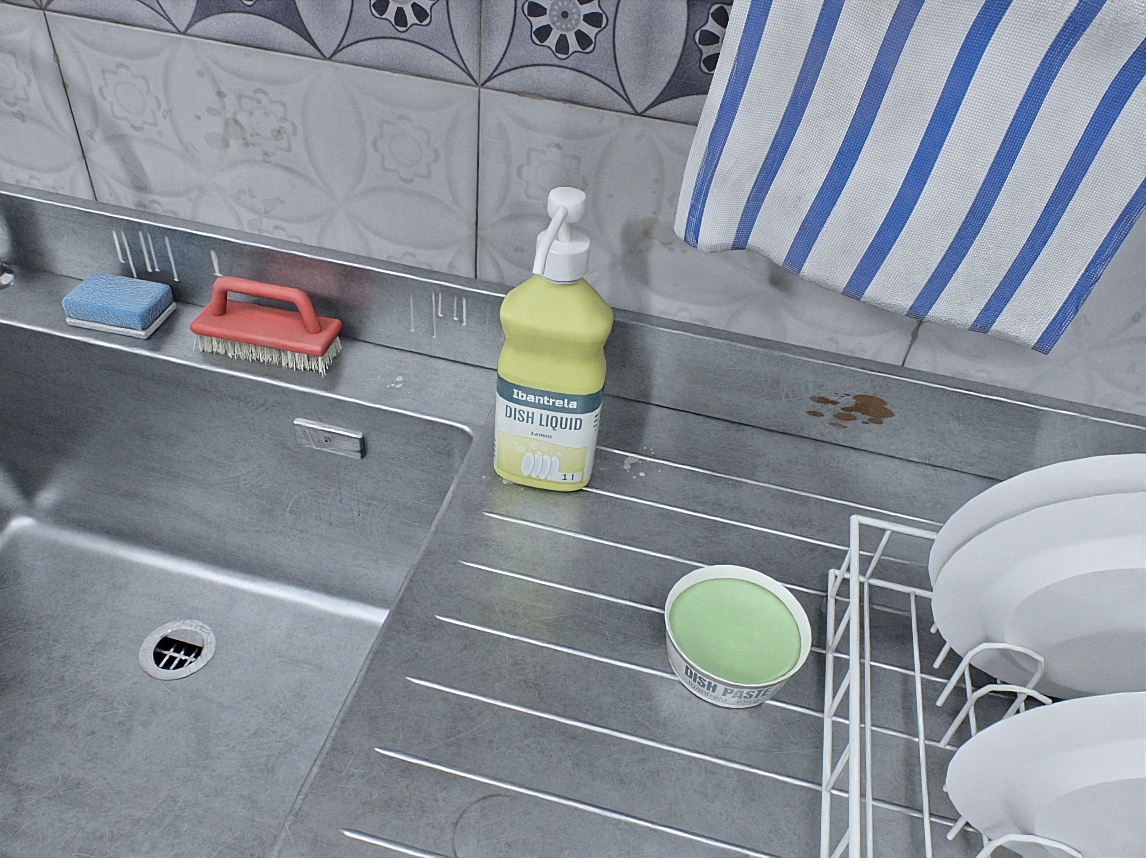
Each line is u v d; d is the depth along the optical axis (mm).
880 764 681
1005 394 881
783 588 743
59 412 1075
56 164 1009
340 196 946
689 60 776
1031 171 480
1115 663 637
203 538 1165
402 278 957
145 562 1197
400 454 980
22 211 1025
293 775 998
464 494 858
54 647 1094
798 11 469
